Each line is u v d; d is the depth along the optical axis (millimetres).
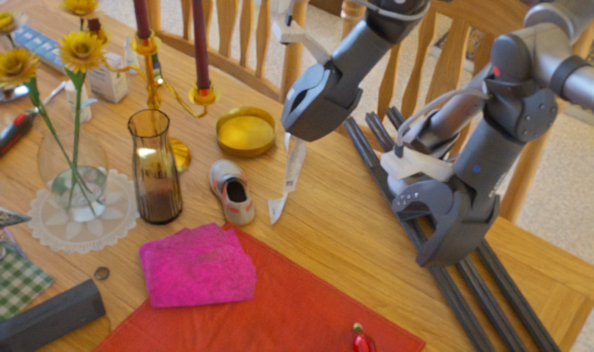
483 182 962
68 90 1421
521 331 1178
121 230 1298
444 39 2918
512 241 1299
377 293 1221
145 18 1179
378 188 1376
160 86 1556
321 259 1265
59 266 1246
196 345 1149
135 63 1566
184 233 1273
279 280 1233
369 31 1151
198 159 1417
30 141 1442
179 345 1149
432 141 1223
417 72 1498
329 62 1199
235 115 1483
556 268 1262
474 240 1020
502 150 940
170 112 1504
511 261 1270
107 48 1638
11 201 1339
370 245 1287
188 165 1400
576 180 2435
